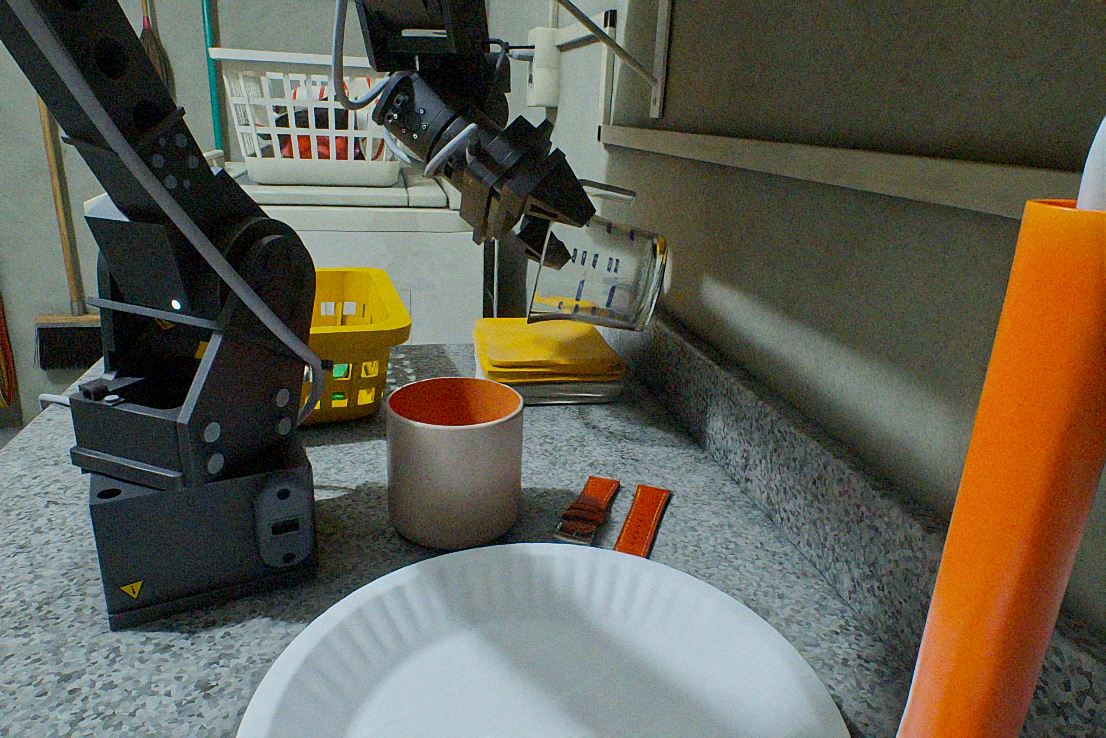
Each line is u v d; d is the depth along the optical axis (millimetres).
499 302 1722
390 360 734
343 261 1228
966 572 142
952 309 342
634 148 768
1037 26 293
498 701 318
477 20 543
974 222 328
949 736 150
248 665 332
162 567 353
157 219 334
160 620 358
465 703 316
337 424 584
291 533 368
